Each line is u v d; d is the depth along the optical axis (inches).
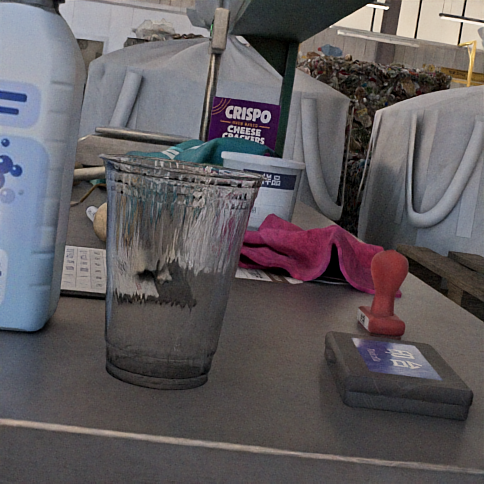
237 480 15.86
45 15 20.31
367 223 134.69
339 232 34.82
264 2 64.77
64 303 24.93
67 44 20.44
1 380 17.43
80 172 54.63
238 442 15.91
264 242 40.56
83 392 17.45
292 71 90.51
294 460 15.89
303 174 107.41
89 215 43.18
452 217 109.85
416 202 112.45
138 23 530.91
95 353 20.34
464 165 108.35
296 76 110.75
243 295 29.93
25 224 20.53
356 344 21.94
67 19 527.22
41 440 15.46
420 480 16.15
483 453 17.12
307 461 15.91
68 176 21.67
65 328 22.19
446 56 714.45
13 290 20.74
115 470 15.65
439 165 109.80
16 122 20.12
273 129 77.80
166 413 16.93
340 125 108.13
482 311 80.01
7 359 18.88
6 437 15.40
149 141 78.48
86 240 37.09
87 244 36.06
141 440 15.61
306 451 15.96
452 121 108.74
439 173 109.77
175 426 16.28
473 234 110.15
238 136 77.85
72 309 24.35
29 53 19.94
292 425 17.27
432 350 22.48
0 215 20.42
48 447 15.49
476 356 25.60
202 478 15.80
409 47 710.97
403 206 114.92
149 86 104.62
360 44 707.48
